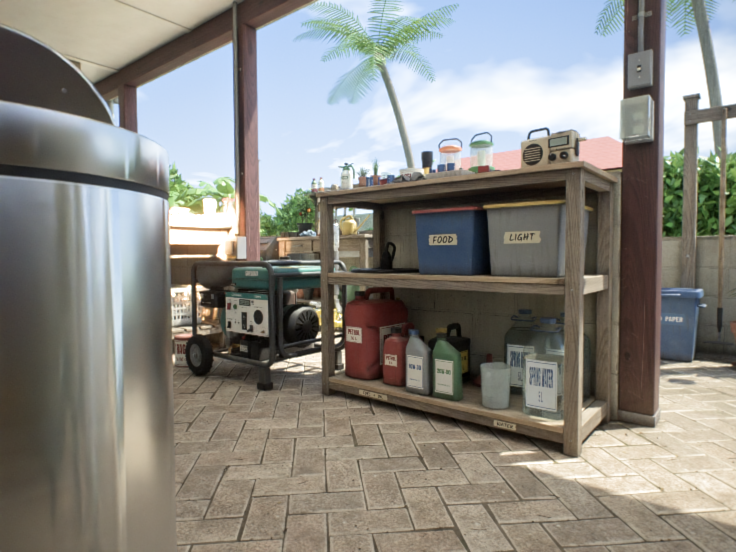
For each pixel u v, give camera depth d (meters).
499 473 1.402
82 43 3.830
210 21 3.449
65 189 0.407
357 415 1.914
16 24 3.511
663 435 1.676
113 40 3.780
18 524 0.388
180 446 1.605
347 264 4.992
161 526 0.519
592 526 1.118
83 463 0.423
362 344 2.101
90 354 0.427
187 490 1.303
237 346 2.579
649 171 1.735
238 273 2.460
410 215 2.391
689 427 1.753
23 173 0.385
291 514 1.187
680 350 2.824
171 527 0.550
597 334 1.800
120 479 0.456
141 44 3.854
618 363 1.825
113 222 0.446
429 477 1.370
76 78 0.520
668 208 8.061
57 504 0.407
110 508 0.446
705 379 2.419
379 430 1.751
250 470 1.422
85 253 0.422
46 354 0.399
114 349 0.449
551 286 1.528
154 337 0.505
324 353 2.179
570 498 1.247
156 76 4.141
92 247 0.428
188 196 12.533
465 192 2.030
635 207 1.768
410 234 2.397
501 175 1.605
